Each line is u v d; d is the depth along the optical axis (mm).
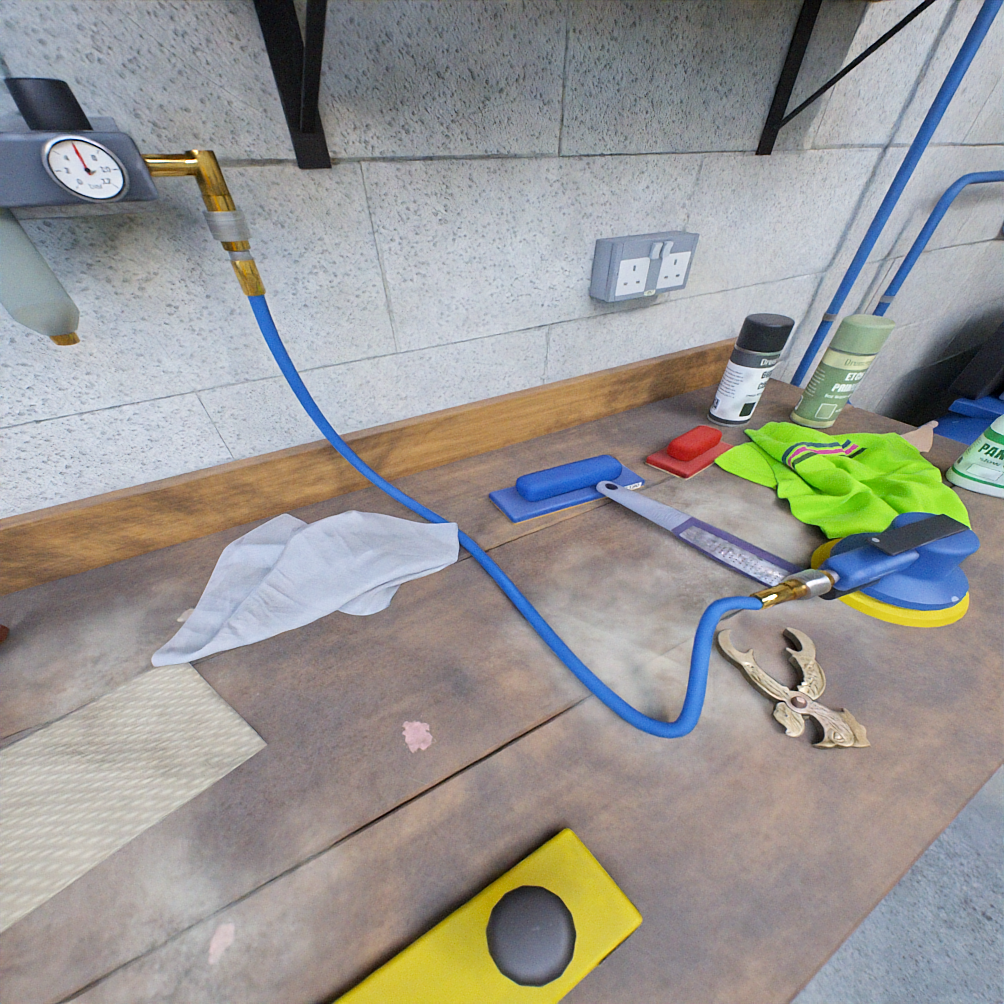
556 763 392
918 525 478
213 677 453
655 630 496
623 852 344
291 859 340
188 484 552
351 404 631
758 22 568
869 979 859
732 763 392
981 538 608
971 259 1269
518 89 489
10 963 298
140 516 549
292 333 536
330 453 621
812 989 849
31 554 516
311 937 307
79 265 413
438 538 596
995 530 620
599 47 502
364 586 514
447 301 603
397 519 635
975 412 1424
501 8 440
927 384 1772
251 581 545
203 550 590
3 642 484
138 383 493
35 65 334
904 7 655
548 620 506
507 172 538
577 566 569
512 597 518
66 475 517
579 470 646
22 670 459
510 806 367
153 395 508
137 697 435
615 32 500
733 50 575
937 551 465
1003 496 668
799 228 846
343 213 485
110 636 490
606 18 488
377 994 277
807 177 774
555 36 475
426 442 691
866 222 932
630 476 691
